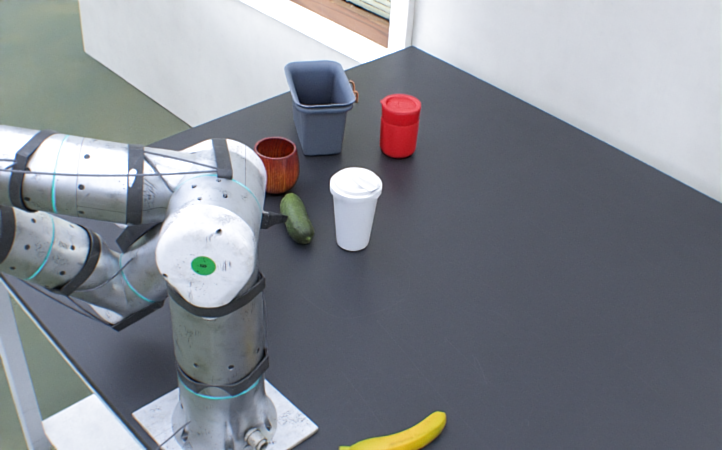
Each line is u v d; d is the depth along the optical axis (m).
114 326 1.369
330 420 1.331
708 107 1.906
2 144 1.069
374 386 1.394
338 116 1.875
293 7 2.919
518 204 1.829
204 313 1.084
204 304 1.071
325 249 1.672
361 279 1.606
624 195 1.881
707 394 1.409
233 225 1.023
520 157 1.981
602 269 1.668
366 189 1.585
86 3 4.017
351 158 1.937
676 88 1.950
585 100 2.155
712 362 1.472
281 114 2.077
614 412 1.371
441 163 1.941
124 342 1.438
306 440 1.296
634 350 1.489
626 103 2.068
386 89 2.208
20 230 1.180
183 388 1.207
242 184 1.092
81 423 2.085
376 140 2.004
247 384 1.191
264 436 1.242
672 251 1.726
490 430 1.330
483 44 2.334
